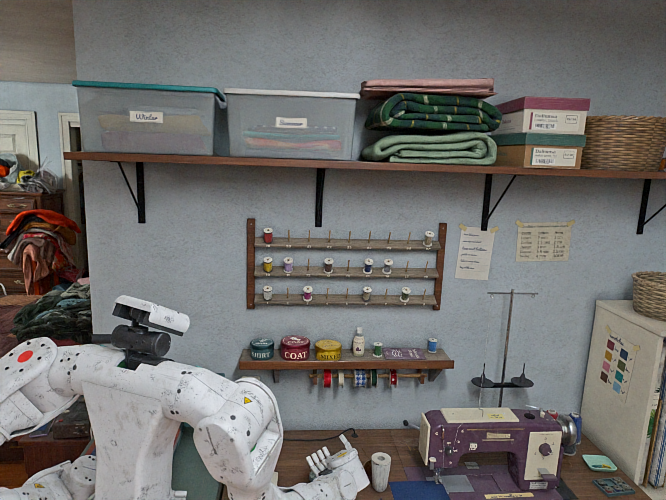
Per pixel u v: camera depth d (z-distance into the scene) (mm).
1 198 4700
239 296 1785
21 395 948
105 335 1418
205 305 1781
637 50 1733
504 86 1718
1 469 2748
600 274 1891
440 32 1664
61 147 5136
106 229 1698
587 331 1934
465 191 1780
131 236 1710
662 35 1731
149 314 909
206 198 1706
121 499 928
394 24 1646
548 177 1797
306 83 1659
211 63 1621
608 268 1889
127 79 1609
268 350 1725
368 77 1673
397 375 1783
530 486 1581
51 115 5084
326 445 1795
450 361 1752
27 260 4377
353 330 1849
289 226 1750
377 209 1766
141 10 1572
